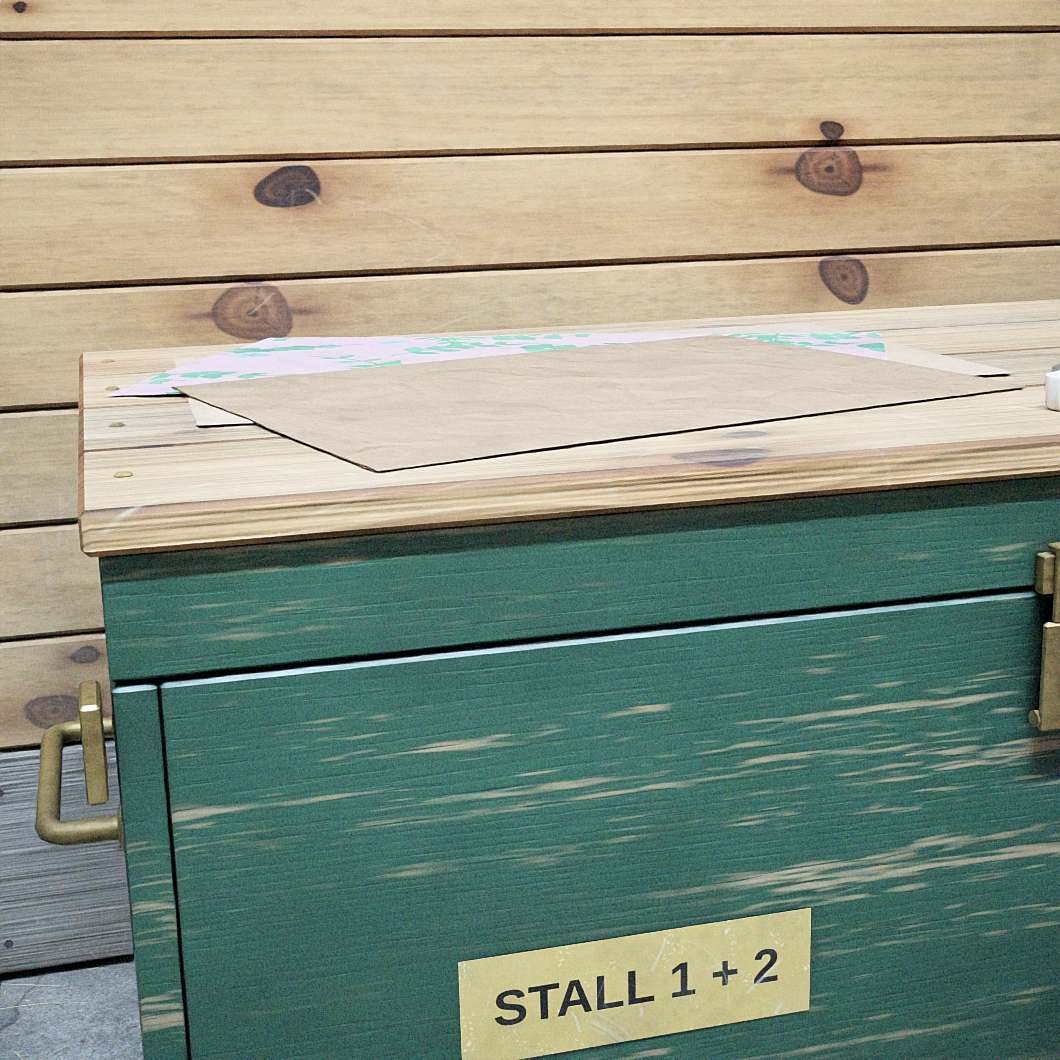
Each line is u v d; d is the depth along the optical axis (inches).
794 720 26.96
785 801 27.26
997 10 50.61
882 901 28.23
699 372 34.07
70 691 47.67
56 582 46.86
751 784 27.02
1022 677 27.97
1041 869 28.99
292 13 45.08
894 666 27.24
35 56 43.59
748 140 49.41
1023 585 27.57
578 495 24.83
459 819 25.74
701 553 25.83
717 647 26.28
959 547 27.06
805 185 50.23
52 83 43.85
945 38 50.37
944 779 28.01
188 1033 25.41
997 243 52.50
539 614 25.33
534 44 47.05
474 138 47.19
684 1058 27.87
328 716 24.78
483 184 47.56
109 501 23.55
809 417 29.17
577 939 26.80
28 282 44.82
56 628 47.15
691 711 26.41
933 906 28.54
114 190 44.88
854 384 32.03
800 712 26.96
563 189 48.23
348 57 45.75
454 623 24.98
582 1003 27.07
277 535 23.72
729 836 27.13
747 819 27.15
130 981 49.08
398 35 46.36
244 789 24.68
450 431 28.26
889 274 51.64
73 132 44.27
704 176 49.30
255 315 46.66
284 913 25.31
